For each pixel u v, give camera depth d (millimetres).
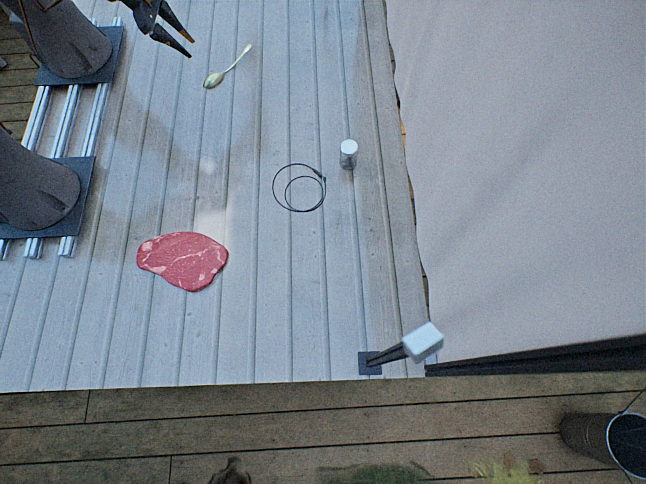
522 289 519
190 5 1416
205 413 1544
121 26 1333
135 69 1303
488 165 595
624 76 338
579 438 1355
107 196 1118
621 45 336
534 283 489
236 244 1048
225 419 1534
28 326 979
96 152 1173
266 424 1523
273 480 1450
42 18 1079
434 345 402
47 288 1016
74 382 924
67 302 1000
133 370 931
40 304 1000
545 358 420
